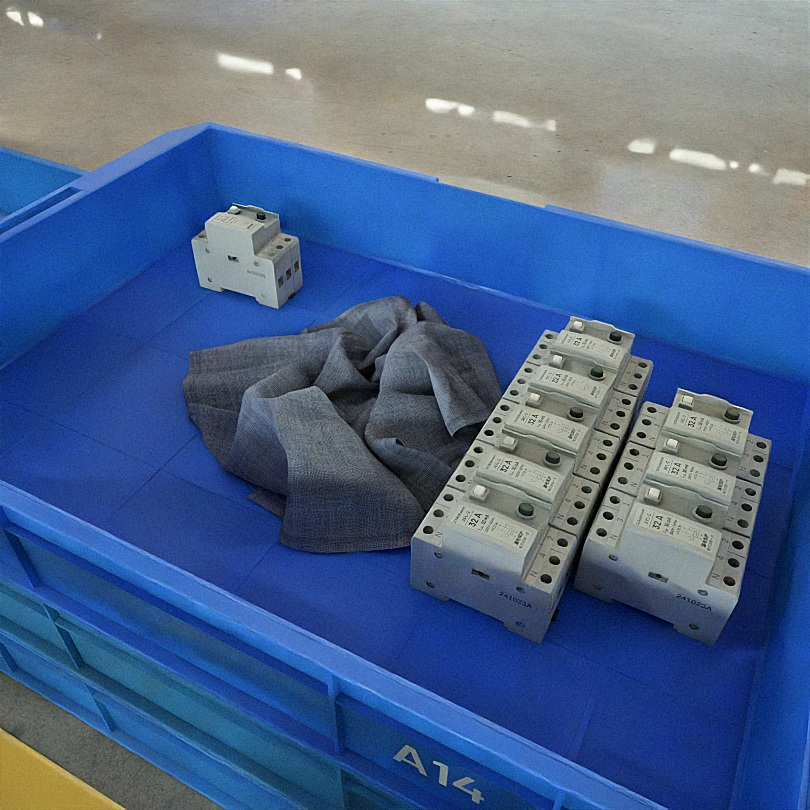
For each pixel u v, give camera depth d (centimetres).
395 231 67.5
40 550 40.4
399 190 64.7
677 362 59.6
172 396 55.7
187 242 71.9
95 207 61.3
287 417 46.3
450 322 63.0
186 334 61.2
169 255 70.1
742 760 36.7
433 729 31.2
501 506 40.4
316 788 43.0
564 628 42.0
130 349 59.7
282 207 71.9
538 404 46.0
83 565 37.9
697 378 58.2
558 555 39.9
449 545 39.6
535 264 62.8
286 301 64.8
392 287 66.8
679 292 58.3
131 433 52.7
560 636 41.6
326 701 34.6
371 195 66.3
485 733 28.7
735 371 58.9
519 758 28.0
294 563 44.9
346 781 39.3
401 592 43.5
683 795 35.5
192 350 59.7
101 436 52.5
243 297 65.2
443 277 67.9
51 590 43.2
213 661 38.3
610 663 40.4
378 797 38.7
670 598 40.5
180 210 70.4
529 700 38.8
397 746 33.9
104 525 46.8
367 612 42.5
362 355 57.7
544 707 38.6
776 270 53.9
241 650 34.6
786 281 54.0
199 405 52.3
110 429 53.0
